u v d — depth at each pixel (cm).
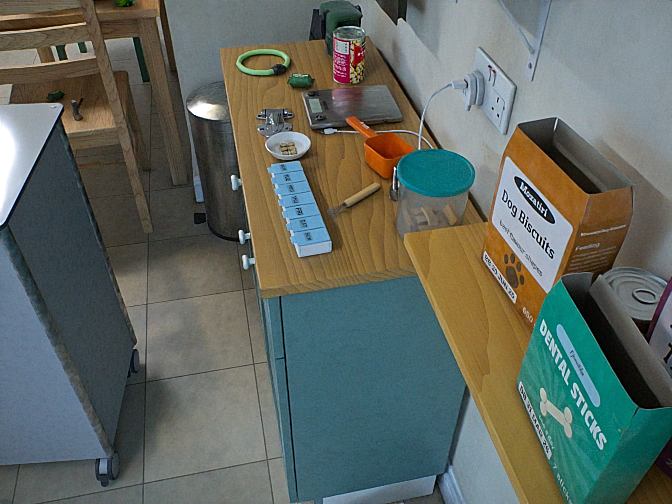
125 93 224.9
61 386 135.2
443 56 119.4
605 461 47.9
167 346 195.0
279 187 109.0
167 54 332.2
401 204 109.8
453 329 71.1
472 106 109.1
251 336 198.0
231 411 177.2
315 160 120.2
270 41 214.0
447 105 121.0
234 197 218.3
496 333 70.7
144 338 197.4
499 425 61.7
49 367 130.5
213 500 157.6
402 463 144.3
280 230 104.4
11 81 187.2
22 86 228.9
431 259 80.0
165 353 192.9
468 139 113.0
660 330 55.1
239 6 203.8
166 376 186.4
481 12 100.3
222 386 183.7
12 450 150.9
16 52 356.5
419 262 79.5
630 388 51.3
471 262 79.5
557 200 60.7
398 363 117.0
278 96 139.5
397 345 113.1
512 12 90.2
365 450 136.6
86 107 217.2
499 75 95.3
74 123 209.0
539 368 58.6
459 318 72.4
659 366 46.9
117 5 209.3
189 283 216.0
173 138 244.5
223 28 207.6
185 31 205.6
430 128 132.7
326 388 117.5
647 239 67.7
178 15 201.7
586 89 74.9
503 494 120.8
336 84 143.8
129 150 214.1
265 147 123.7
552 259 63.5
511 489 116.3
